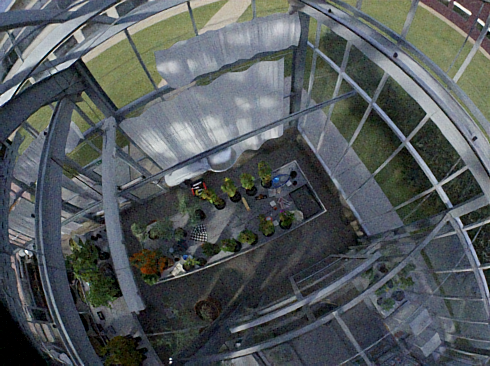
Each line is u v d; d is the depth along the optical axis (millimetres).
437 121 1061
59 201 792
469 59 832
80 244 2250
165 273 2777
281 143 5034
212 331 1616
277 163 4755
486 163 735
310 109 1965
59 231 675
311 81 3202
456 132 937
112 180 1031
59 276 466
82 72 1409
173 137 2924
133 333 1928
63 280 481
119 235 853
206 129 3194
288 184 3647
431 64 1107
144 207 4141
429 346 1315
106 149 1125
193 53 2024
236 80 2623
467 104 939
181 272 2819
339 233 3881
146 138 2626
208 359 830
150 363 1563
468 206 1125
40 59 426
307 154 4779
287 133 4838
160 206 4178
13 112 390
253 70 2653
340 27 1545
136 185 1557
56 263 502
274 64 2660
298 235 3896
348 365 2172
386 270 2606
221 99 2770
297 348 2561
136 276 3223
